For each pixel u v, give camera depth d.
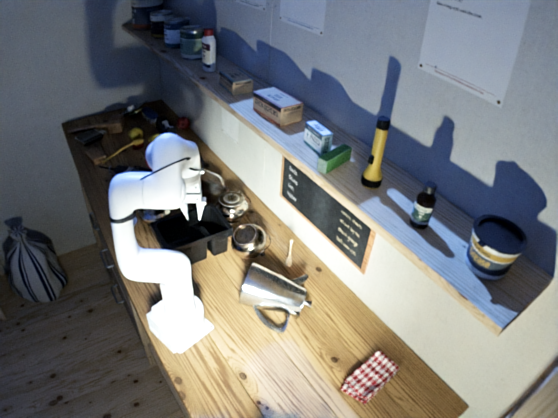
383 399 0.977
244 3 1.312
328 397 0.980
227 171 1.780
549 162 0.635
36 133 2.034
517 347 0.789
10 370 1.811
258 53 1.336
